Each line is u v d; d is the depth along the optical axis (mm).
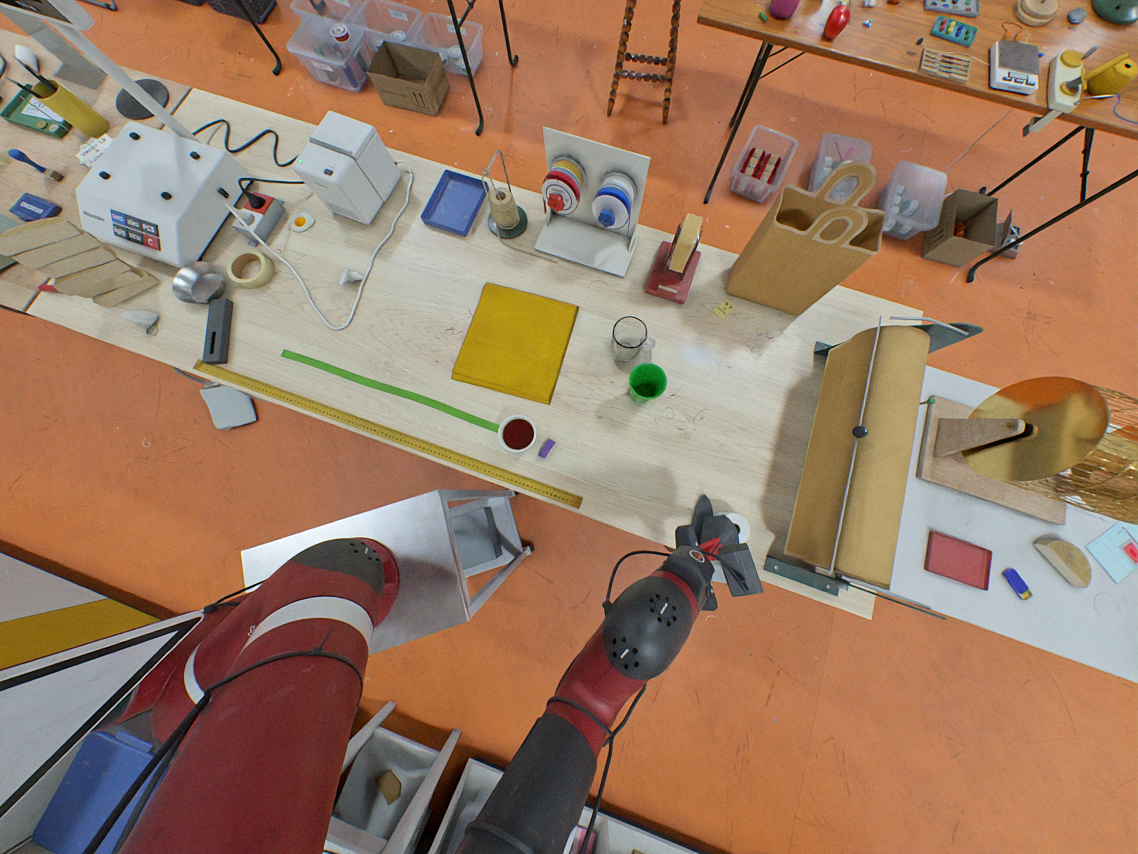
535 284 882
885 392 629
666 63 2010
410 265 890
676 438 804
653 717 1474
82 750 999
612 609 414
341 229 910
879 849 1386
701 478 786
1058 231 1973
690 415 816
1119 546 914
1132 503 782
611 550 1609
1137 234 1973
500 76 2174
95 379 1758
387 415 811
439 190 929
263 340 846
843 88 2173
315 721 241
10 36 1036
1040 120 1216
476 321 854
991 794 1426
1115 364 1812
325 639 282
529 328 851
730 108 2135
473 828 305
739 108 1963
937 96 2165
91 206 833
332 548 424
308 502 1643
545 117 2111
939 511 933
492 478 783
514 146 2066
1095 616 884
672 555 478
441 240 906
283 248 898
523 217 911
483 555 1297
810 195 666
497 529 1413
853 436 636
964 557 908
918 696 1496
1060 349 1827
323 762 226
